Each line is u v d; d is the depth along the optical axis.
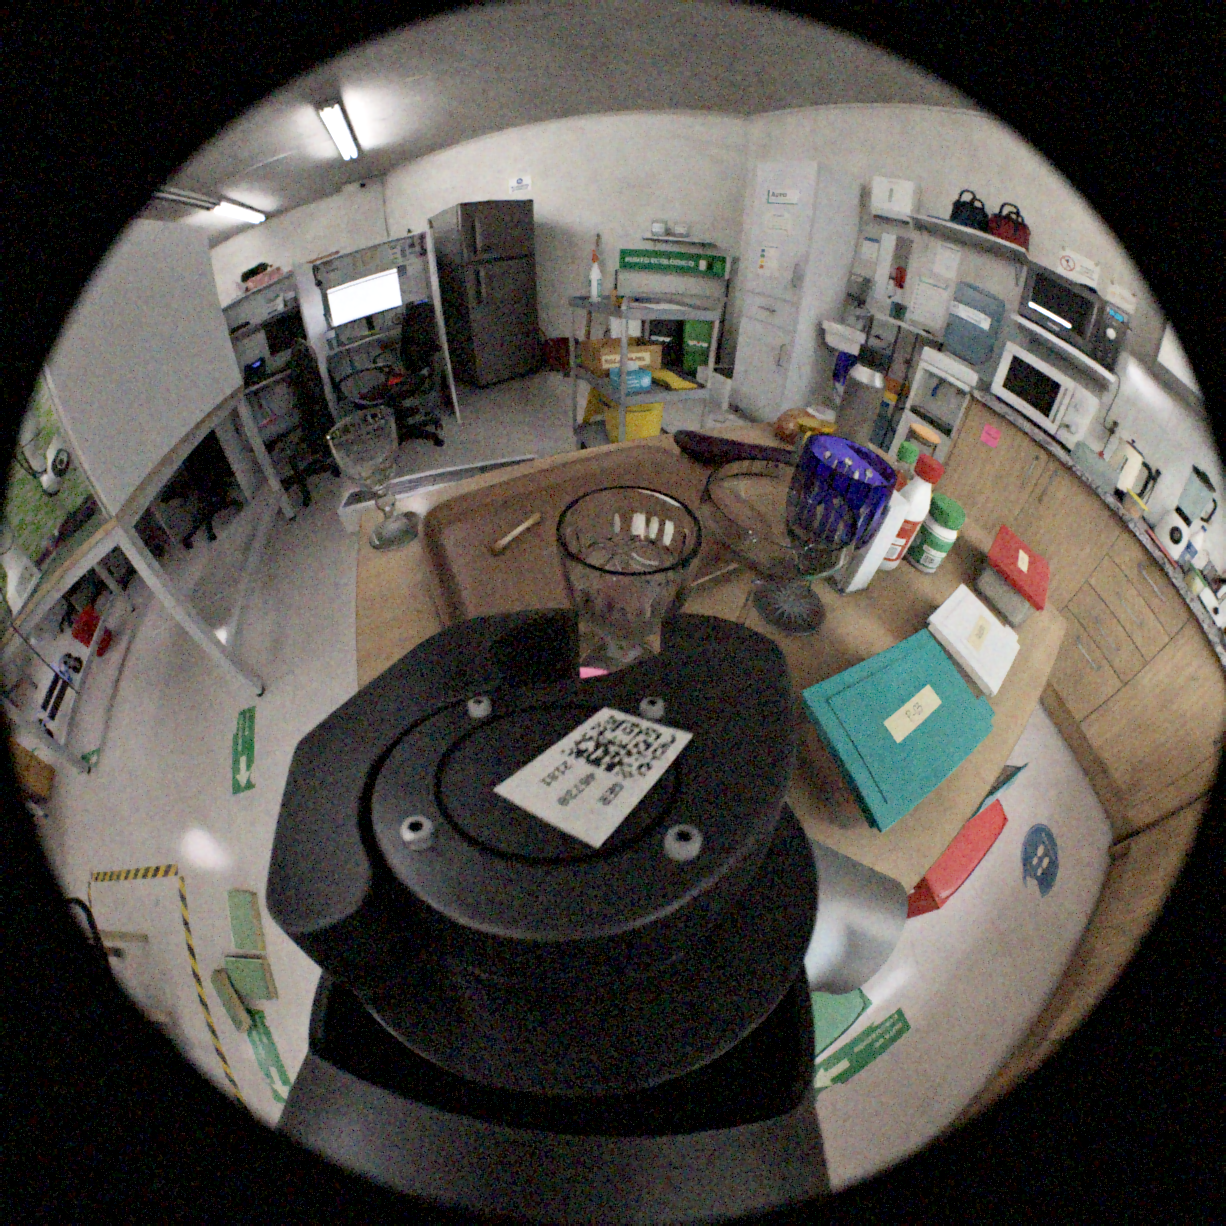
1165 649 0.395
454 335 2.633
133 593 1.393
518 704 0.055
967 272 0.916
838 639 0.374
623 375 1.292
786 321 1.771
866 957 0.095
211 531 1.659
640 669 0.067
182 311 0.536
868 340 1.459
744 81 0.714
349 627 1.287
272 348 1.674
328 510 1.800
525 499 0.512
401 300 1.995
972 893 0.652
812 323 1.749
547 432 2.269
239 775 0.857
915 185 0.766
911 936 0.622
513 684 0.091
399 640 0.365
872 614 0.397
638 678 0.063
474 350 2.585
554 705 0.055
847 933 0.102
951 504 0.392
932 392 1.319
